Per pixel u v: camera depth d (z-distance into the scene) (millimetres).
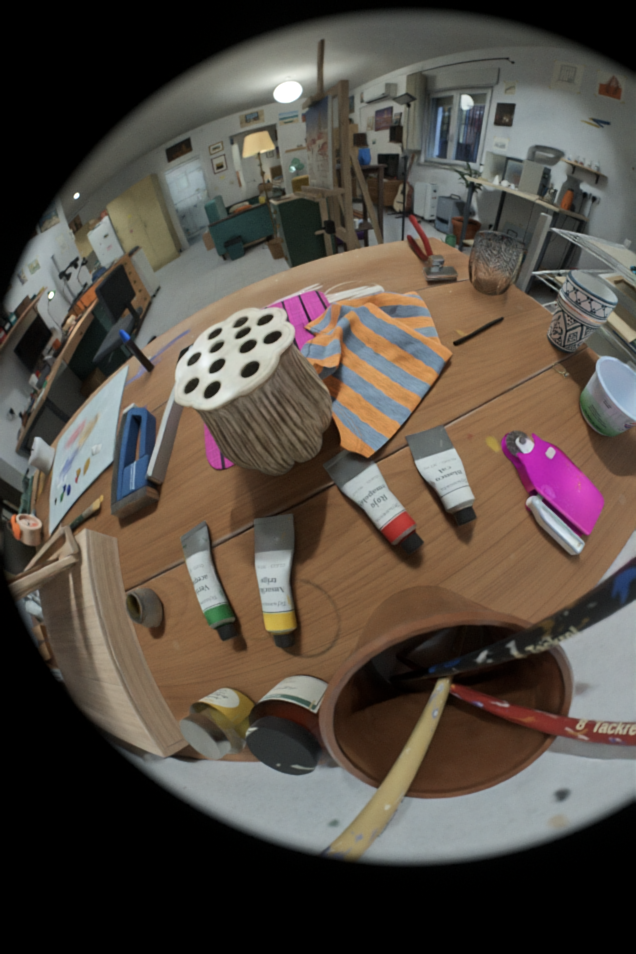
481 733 67
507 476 225
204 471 209
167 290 2026
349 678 59
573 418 262
